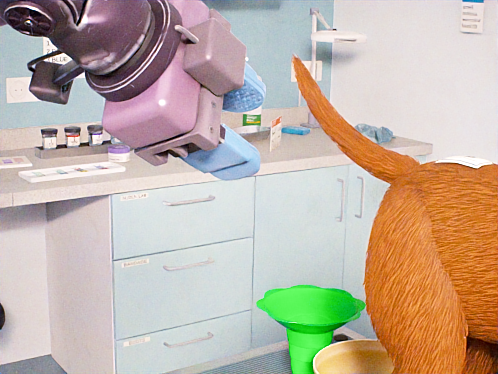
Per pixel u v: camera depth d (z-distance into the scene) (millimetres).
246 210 2542
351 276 2873
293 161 2584
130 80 447
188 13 481
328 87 3400
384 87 3137
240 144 510
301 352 1121
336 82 3377
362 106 3258
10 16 409
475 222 680
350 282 2876
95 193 2206
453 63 2823
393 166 810
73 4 406
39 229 2784
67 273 2645
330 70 3387
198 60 456
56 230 2688
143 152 490
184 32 455
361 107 3263
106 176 2282
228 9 3038
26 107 2664
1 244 2713
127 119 459
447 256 697
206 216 2459
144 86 452
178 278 2447
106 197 2293
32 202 2105
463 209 693
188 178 2370
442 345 704
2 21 437
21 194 2082
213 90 480
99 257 2390
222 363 1240
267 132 2919
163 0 462
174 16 456
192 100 465
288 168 2578
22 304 2803
